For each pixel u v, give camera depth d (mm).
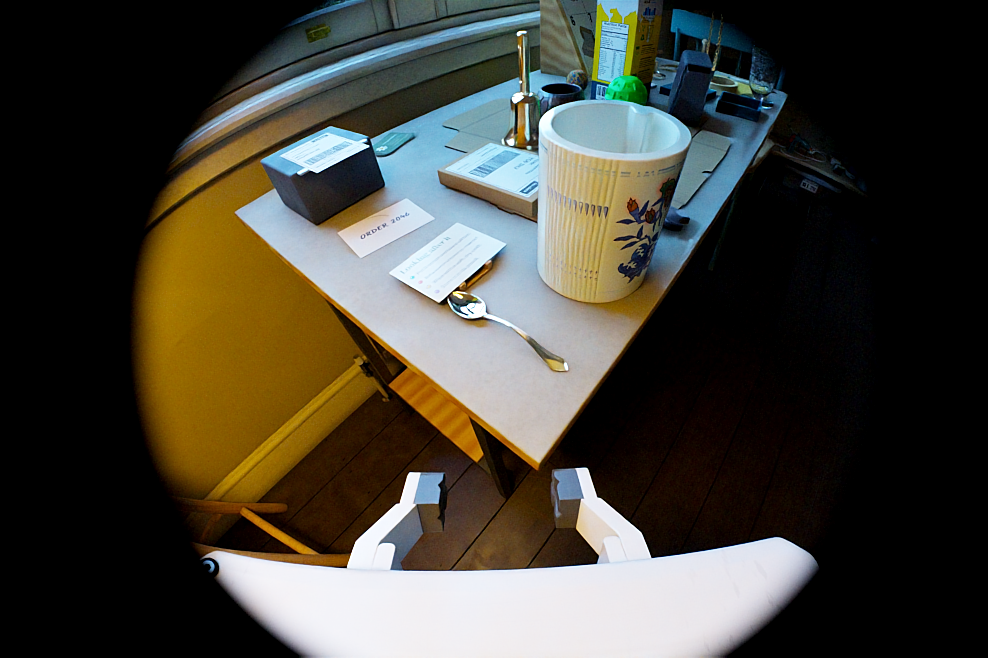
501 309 319
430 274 338
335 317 881
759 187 1828
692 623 73
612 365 278
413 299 333
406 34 701
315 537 858
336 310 659
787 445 939
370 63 586
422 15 700
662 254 355
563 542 836
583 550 822
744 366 1118
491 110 640
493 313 316
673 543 814
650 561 91
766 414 1006
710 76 479
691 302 1306
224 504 659
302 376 882
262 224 443
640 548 102
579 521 126
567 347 288
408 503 119
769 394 1047
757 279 1368
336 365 963
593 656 68
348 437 1038
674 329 1230
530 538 846
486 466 773
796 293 1310
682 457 949
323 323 859
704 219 392
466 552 832
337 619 74
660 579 85
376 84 641
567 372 273
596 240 259
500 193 406
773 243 1512
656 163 207
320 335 869
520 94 471
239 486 838
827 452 911
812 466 891
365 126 688
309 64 585
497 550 832
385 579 85
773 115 629
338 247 394
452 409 849
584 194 232
